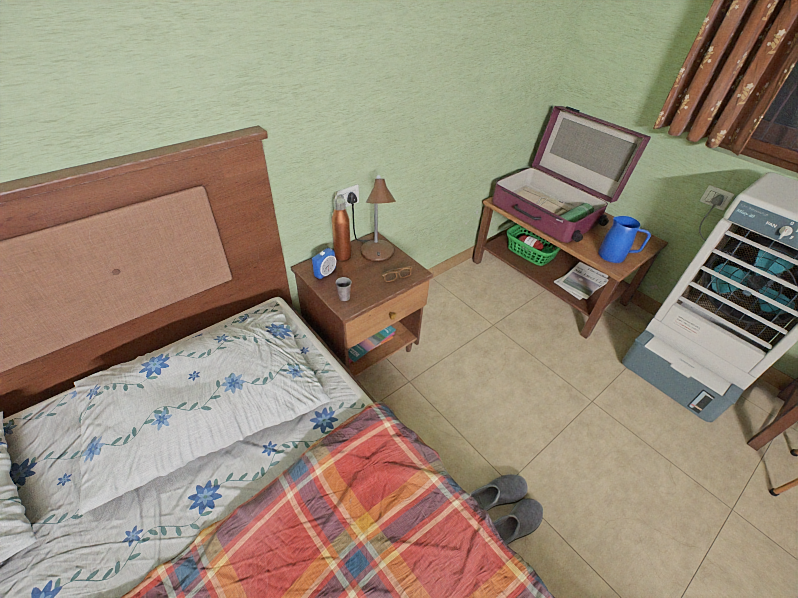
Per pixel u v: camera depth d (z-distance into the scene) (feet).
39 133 3.223
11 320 3.608
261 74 4.025
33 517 3.161
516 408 6.092
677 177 6.436
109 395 3.530
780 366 6.414
